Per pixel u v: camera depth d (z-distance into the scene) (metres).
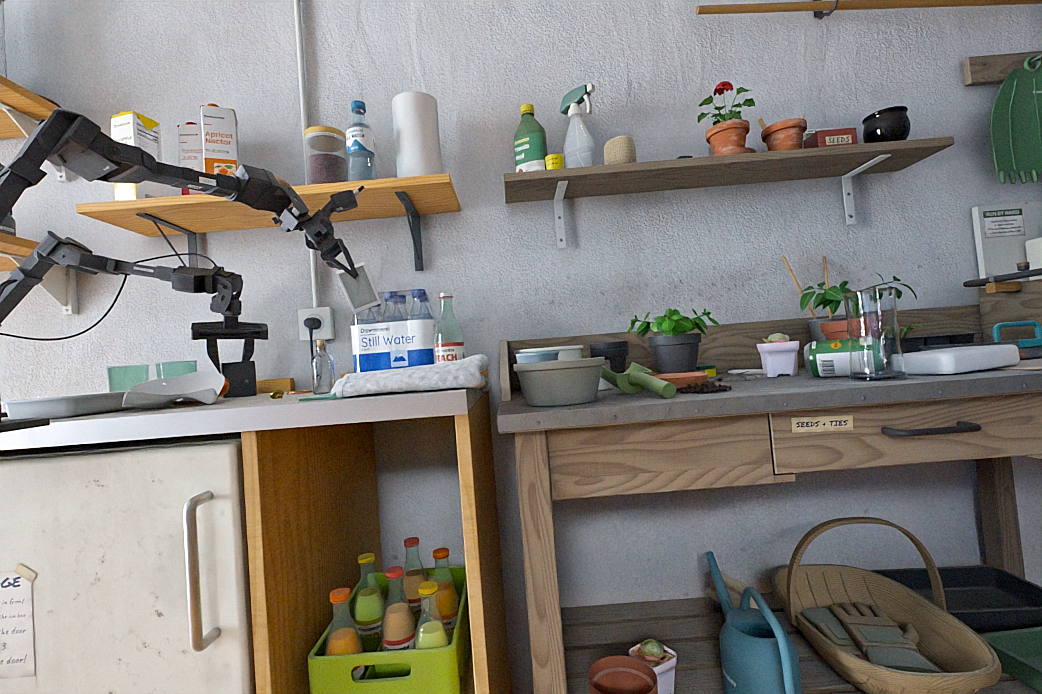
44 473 0.692
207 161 1.123
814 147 1.206
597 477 0.719
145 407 0.790
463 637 0.816
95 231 1.312
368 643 0.868
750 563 1.258
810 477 1.263
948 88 1.298
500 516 1.270
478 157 1.305
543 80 1.311
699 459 0.718
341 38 1.325
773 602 1.168
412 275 1.297
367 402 0.666
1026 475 1.259
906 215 1.288
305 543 0.824
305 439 0.856
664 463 0.719
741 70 1.307
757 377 0.933
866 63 1.302
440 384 0.682
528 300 1.291
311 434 0.883
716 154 1.164
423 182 1.077
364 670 0.770
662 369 1.050
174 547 0.686
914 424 0.715
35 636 0.683
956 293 1.279
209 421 0.667
